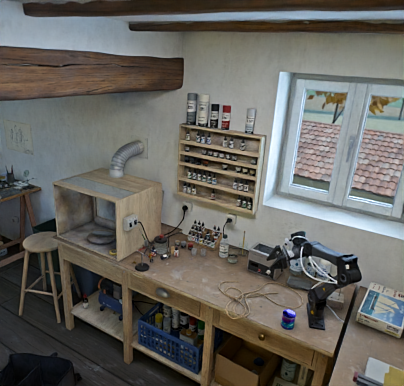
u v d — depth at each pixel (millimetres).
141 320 2358
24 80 1395
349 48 1784
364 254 2041
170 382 2359
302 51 1900
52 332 2725
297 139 2285
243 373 2014
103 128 2808
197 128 2282
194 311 2003
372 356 1589
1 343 2602
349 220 2115
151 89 2069
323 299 1770
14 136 3441
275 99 2048
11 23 1317
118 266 2185
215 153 2290
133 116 2618
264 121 2119
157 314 2480
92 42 1649
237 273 2158
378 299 1888
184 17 1509
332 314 1846
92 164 2991
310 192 2320
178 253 2344
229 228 2466
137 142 2614
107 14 1170
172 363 2292
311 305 1780
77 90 1623
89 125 2878
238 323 1863
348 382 1450
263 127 2132
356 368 1521
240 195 2340
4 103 3375
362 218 2155
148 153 2646
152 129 2563
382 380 1392
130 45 1860
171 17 1534
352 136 2076
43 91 1475
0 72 1308
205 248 2426
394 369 1380
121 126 2706
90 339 2678
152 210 2401
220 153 2289
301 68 1927
